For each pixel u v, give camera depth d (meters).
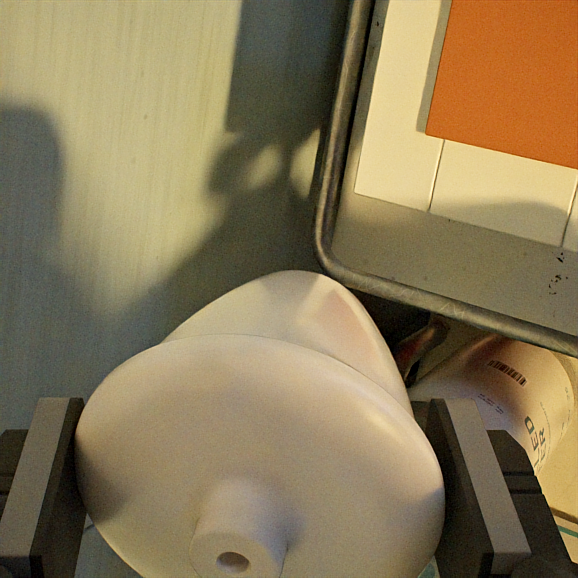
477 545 0.126
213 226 0.441
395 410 0.129
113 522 0.147
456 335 0.642
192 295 0.442
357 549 0.138
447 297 0.432
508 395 0.502
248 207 0.466
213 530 0.130
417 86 0.310
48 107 0.319
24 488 0.131
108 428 0.137
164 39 0.366
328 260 0.455
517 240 0.449
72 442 0.143
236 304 0.147
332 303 0.153
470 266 0.463
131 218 0.380
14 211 0.319
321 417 0.127
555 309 0.447
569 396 0.574
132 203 0.378
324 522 0.136
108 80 0.343
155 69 0.366
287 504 0.135
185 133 0.398
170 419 0.132
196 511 0.138
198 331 0.140
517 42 0.288
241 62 0.421
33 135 0.317
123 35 0.344
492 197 0.305
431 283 0.475
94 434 0.139
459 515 0.136
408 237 0.476
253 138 0.451
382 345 0.153
